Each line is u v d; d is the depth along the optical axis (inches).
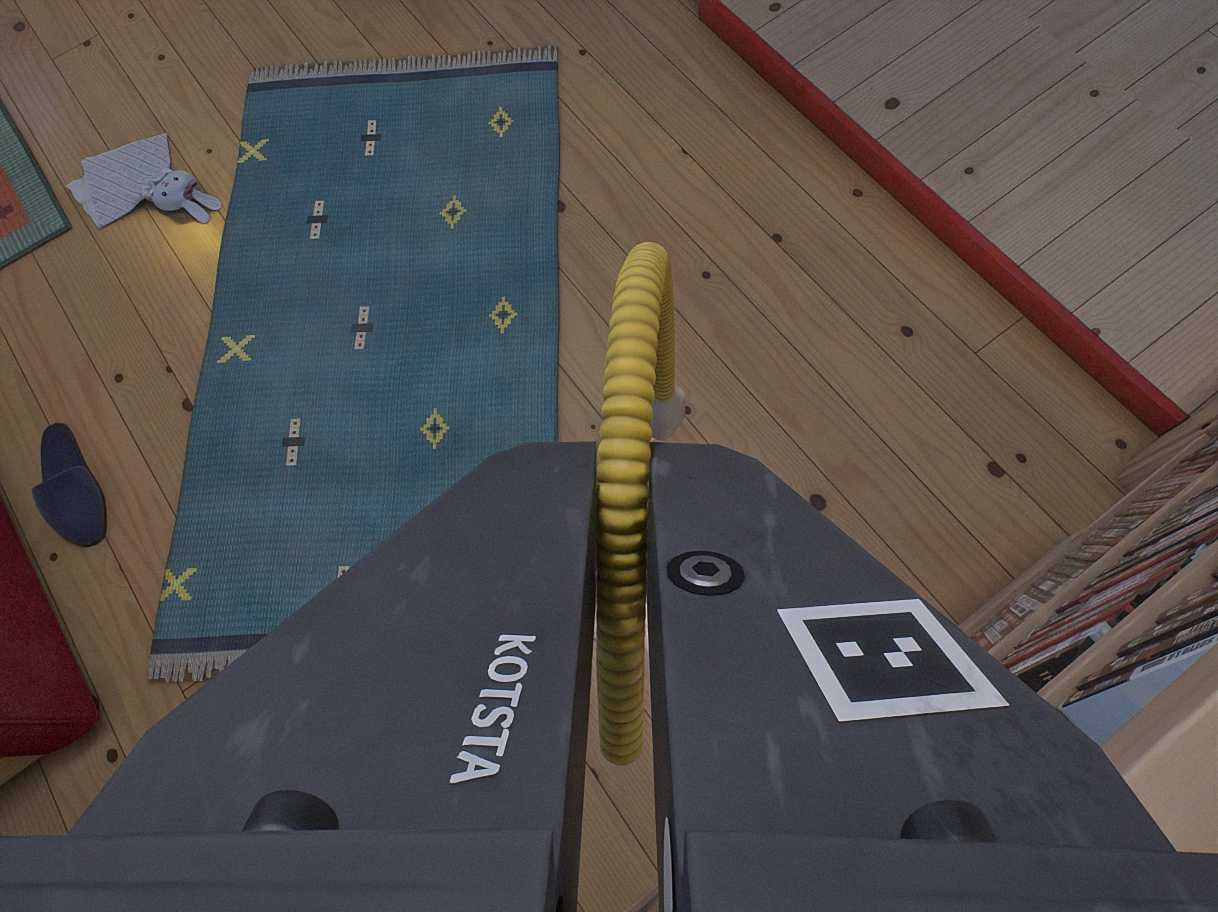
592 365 55.30
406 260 59.22
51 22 71.05
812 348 54.41
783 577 3.22
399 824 2.12
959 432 51.54
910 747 2.39
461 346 56.35
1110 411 51.23
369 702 2.54
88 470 55.34
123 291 60.56
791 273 56.55
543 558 3.33
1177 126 55.39
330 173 62.58
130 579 52.59
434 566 3.28
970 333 53.86
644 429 4.21
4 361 59.22
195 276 60.53
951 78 58.36
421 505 52.48
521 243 58.94
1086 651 20.97
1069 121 56.25
